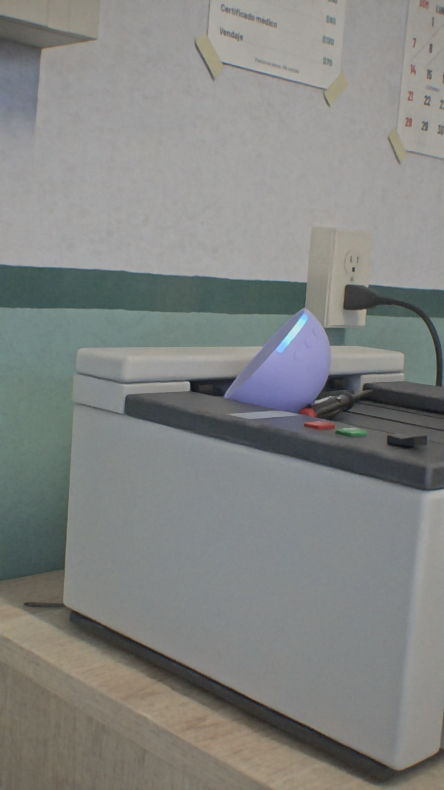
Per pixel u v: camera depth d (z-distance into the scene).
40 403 0.996
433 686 0.635
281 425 0.699
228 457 0.719
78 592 0.855
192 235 1.101
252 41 1.117
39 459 1.005
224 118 1.108
